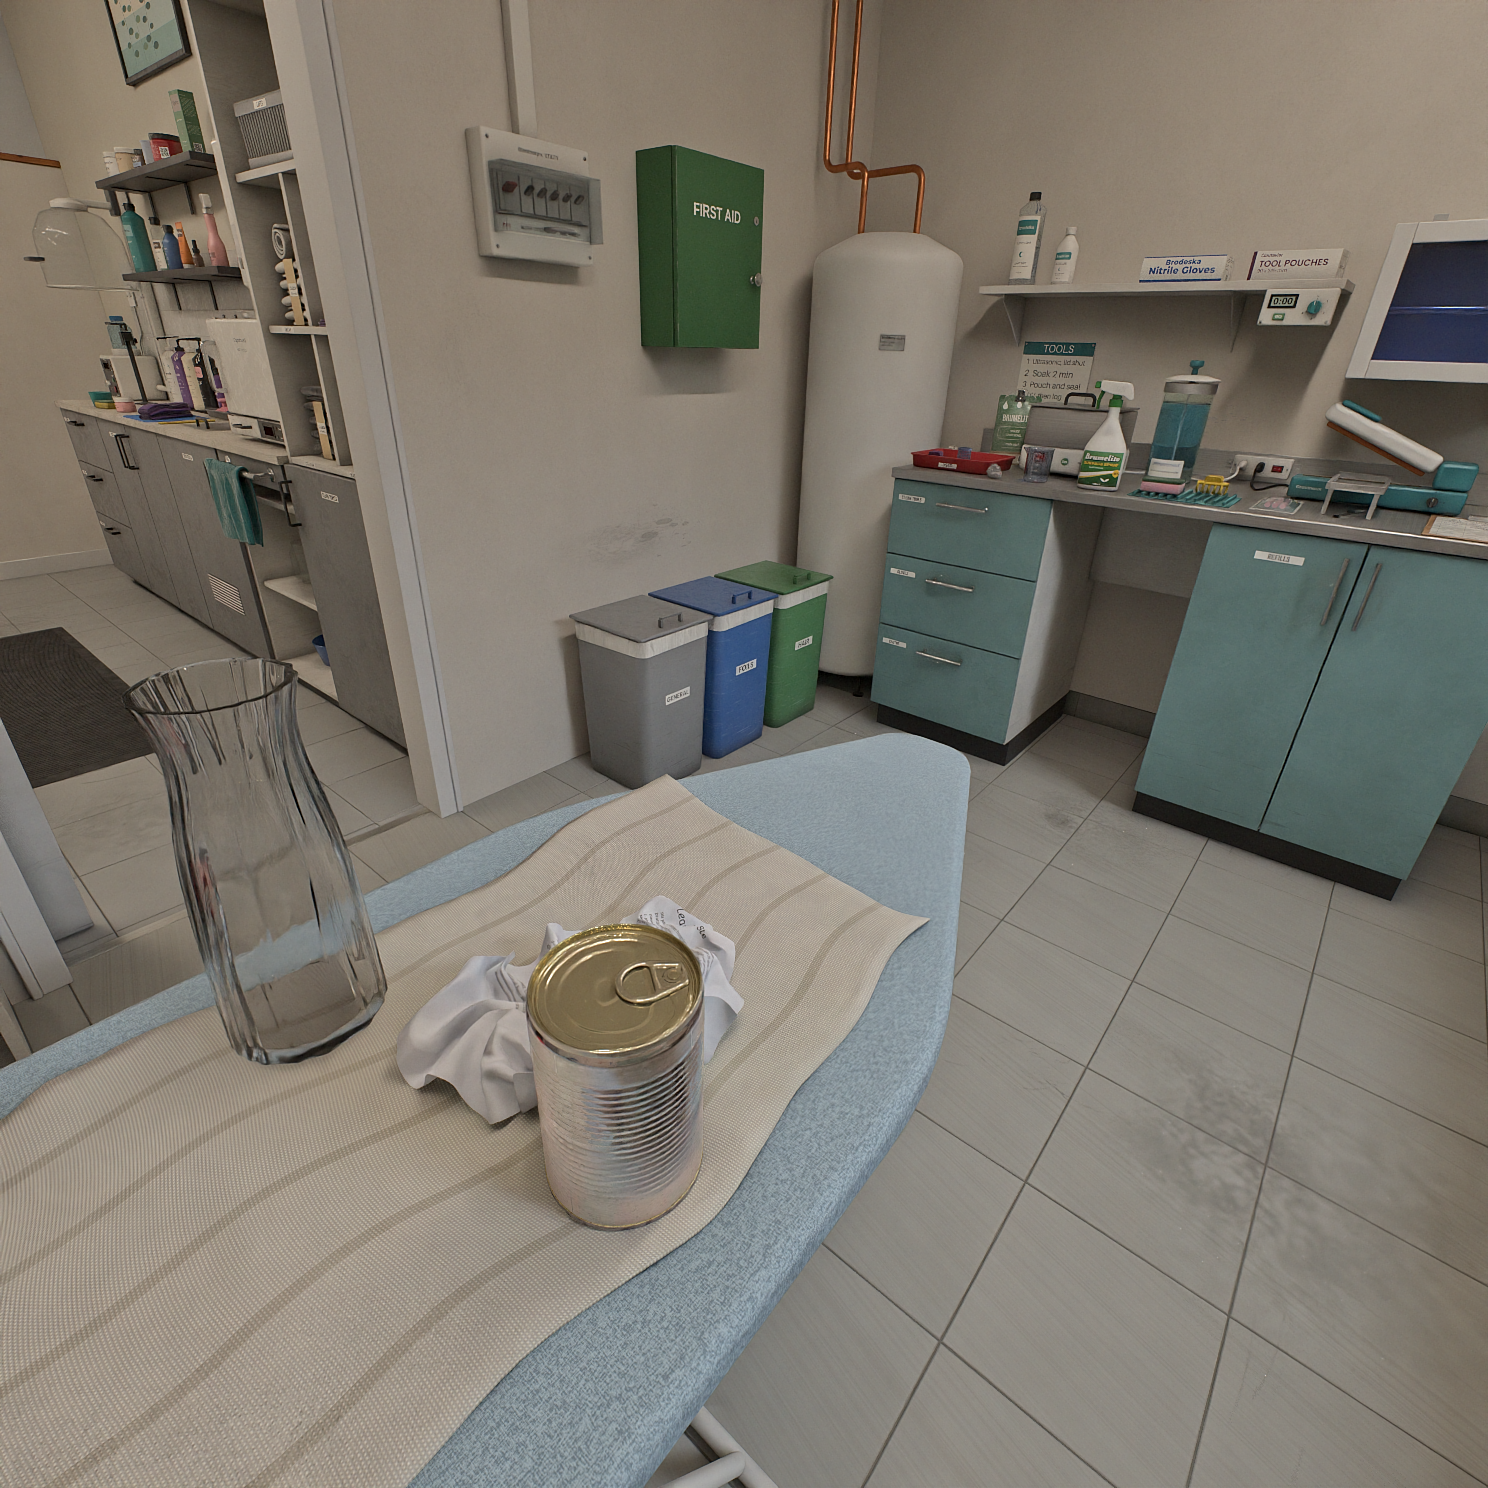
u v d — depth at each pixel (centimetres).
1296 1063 151.2
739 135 227.2
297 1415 27.8
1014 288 239.5
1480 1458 97.3
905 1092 41.0
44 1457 26.6
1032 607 228.0
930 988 47.5
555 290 197.7
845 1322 108.8
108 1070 40.4
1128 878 203.4
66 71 338.9
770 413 275.6
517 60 170.5
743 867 57.6
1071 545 238.1
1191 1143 135.2
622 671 217.9
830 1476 93.9
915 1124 137.0
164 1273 31.9
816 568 284.1
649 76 199.4
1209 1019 160.7
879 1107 39.9
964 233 262.8
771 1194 35.7
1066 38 227.6
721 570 281.5
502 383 194.4
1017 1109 140.3
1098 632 277.8
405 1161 36.5
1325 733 189.5
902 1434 97.8
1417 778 180.6
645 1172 32.4
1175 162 220.9
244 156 198.7
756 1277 32.6
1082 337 250.4
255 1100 39.2
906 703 265.6
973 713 250.2
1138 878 203.5
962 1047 152.4
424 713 204.8
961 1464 95.3
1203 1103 142.5
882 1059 42.6
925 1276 114.5
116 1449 26.8
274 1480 26.2
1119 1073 148.0
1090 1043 154.2
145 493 328.3
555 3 176.0
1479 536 163.8
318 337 200.9
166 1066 40.8
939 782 70.2
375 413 172.2
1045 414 225.9
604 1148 31.3
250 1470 26.4
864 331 243.4
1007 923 186.0
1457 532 167.1
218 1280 31.6
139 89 299.7
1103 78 225.1
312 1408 28.0
